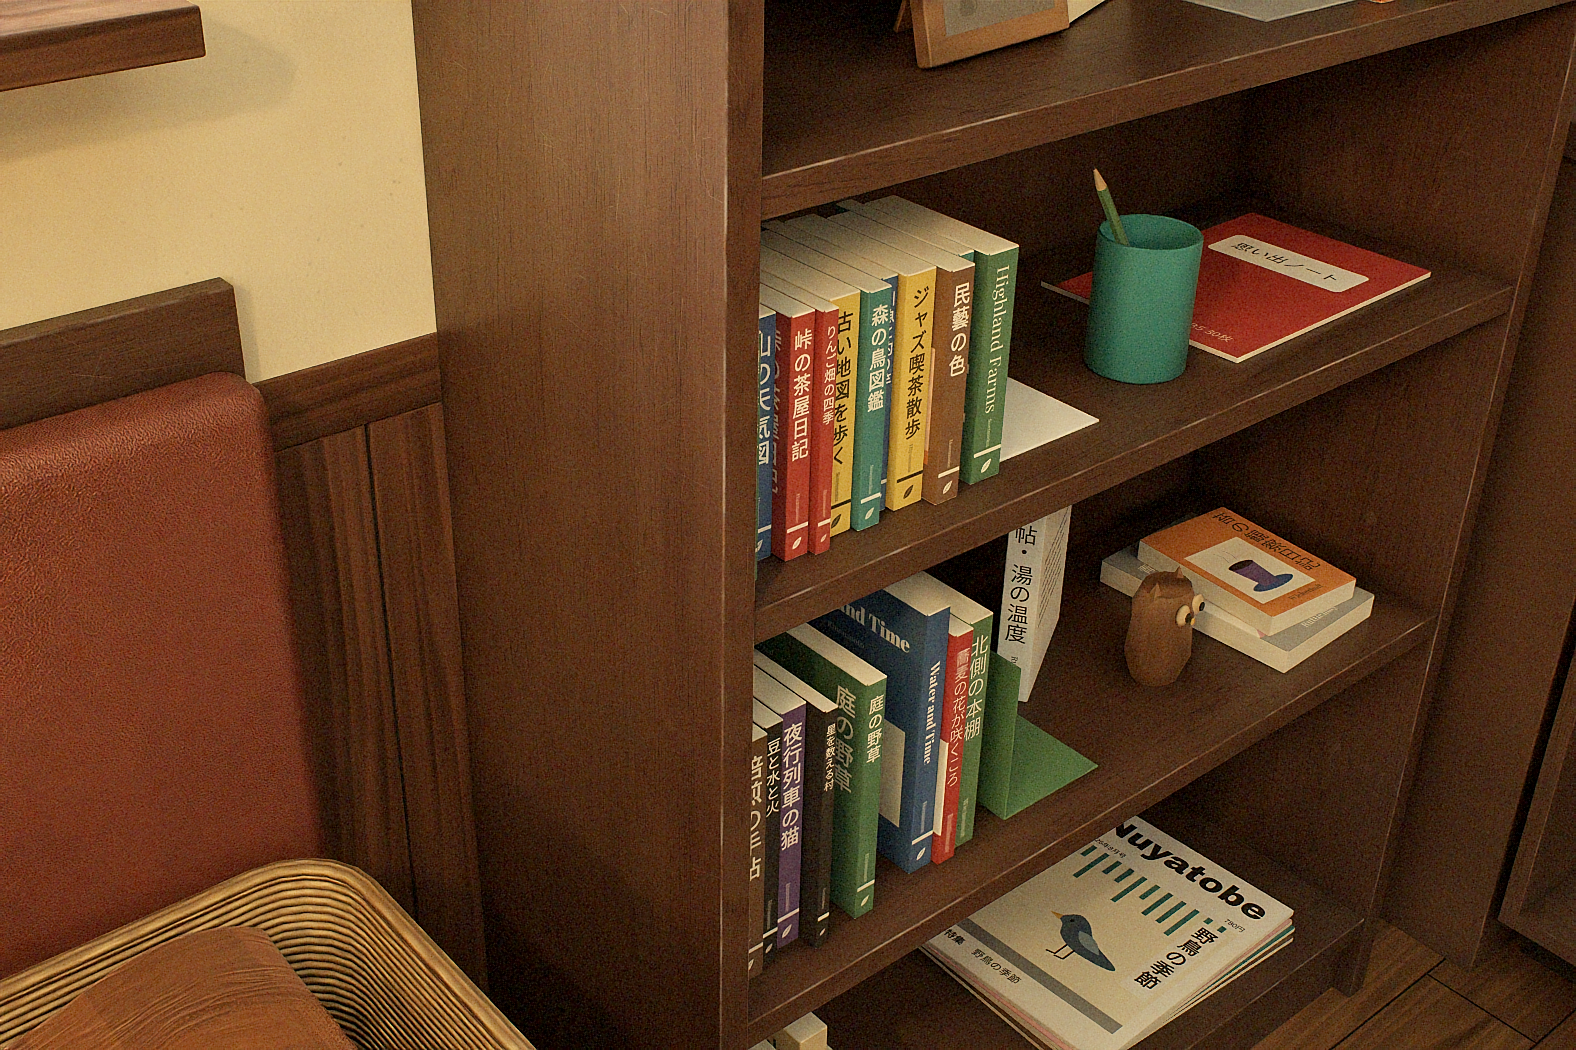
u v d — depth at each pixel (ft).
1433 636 5.098
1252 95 5.012
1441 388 4.834
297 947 3.458
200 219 3.198
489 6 3.086
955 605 3.894
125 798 3.289
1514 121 4.445
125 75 3.011
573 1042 4.168
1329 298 4.432
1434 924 5.928
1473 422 4.791
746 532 3.062
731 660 3.166
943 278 3.300
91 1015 3.155
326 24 3.208
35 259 3.034
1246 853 5.874
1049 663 4.811
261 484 3.217
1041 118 3.150
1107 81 3.281
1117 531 5.430
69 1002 3.198
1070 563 5.262
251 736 3.419
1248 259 4.645
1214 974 5.287
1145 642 4.655
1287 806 5.724
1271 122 4.991
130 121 3.047
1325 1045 5.594
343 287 3.440
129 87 3.023
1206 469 5.557
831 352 3.154
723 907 3.432
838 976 3.803
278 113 3.215
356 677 3.820
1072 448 3.741
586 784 3.708
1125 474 3.761
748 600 3.133
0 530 2.930
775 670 3.666
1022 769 4.399
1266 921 5.480
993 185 4.484
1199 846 5.900
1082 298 4.408
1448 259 4.701
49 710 3.117
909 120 3.050
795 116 3.055
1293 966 5.426
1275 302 4.401
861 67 3.322
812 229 3.441
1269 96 4.970
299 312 3.400
